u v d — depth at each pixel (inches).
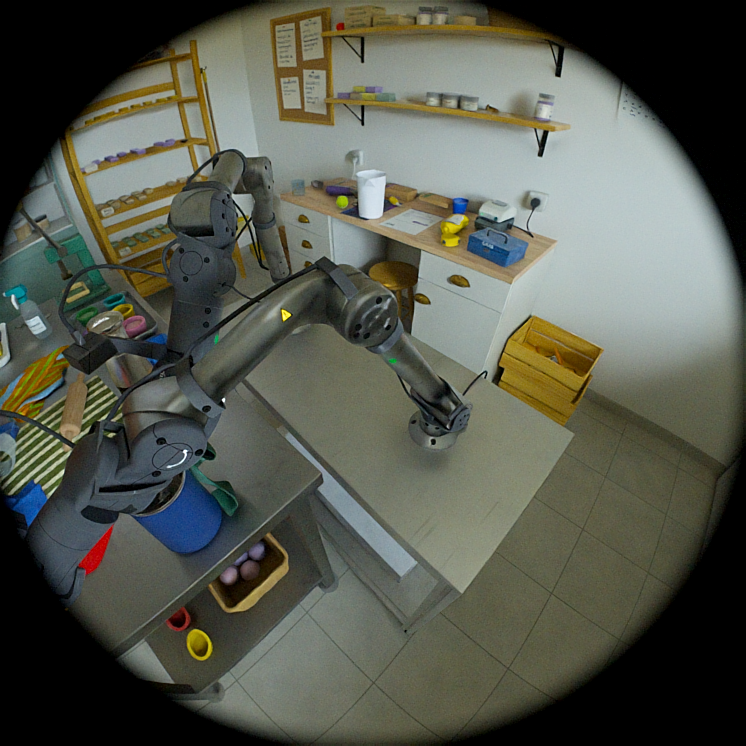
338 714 36.06
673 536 50.38
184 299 16.09
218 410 12.06
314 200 74.36
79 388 27.36
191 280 15.84
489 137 58.89
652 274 52.17
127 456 10.94
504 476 25.09
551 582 47.29
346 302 12.56
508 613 44.60
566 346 71.10
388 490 24.38
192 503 17.70
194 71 68.71
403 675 39.53
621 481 58.81
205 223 15.89
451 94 52.92
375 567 44.60
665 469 60.01
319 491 48.55
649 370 60.59
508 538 52.48
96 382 29.81
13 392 27.97
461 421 23.74
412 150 71.11
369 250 85.82
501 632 42.86
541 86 48.08
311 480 23.47
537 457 26.20
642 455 62.59
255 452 25.04
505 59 48.95
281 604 38.84
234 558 20.51
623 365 64.01
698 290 47.78
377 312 12.90
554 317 69.65
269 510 21.90
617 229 52.62
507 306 54.74
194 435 11.30
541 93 44.95
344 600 46.40
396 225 63.61
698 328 50.52
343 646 42.12
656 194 45.50
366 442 27.29
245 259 120.81
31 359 32.45
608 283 58.37
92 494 10.00
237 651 34.85
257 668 39.74
